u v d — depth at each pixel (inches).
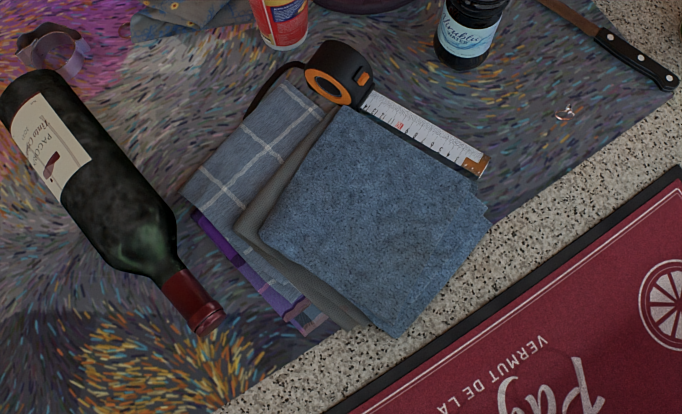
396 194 21.38
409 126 22.78
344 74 21.29
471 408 20.14
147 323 21.21
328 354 20.89
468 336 20.80
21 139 20.51
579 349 20.59
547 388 20.25
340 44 21.50
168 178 22.68
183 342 21.02
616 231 21.72
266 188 21.56
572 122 23.06
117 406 20.42
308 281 21.07
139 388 20.59
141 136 23.17
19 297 21.51
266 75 23.78
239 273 21.66
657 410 19.93
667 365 20.34
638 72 23.64
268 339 21.01
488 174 22.52
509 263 21.64
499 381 20.36
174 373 20.72
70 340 21.06
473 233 21.70
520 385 20.31
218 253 21.87
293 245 20.55
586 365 20.43
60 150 19.86
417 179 21.66
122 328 21.17
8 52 24.39
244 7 24.40
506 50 23.95
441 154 22.37
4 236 22.16
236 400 20.50
